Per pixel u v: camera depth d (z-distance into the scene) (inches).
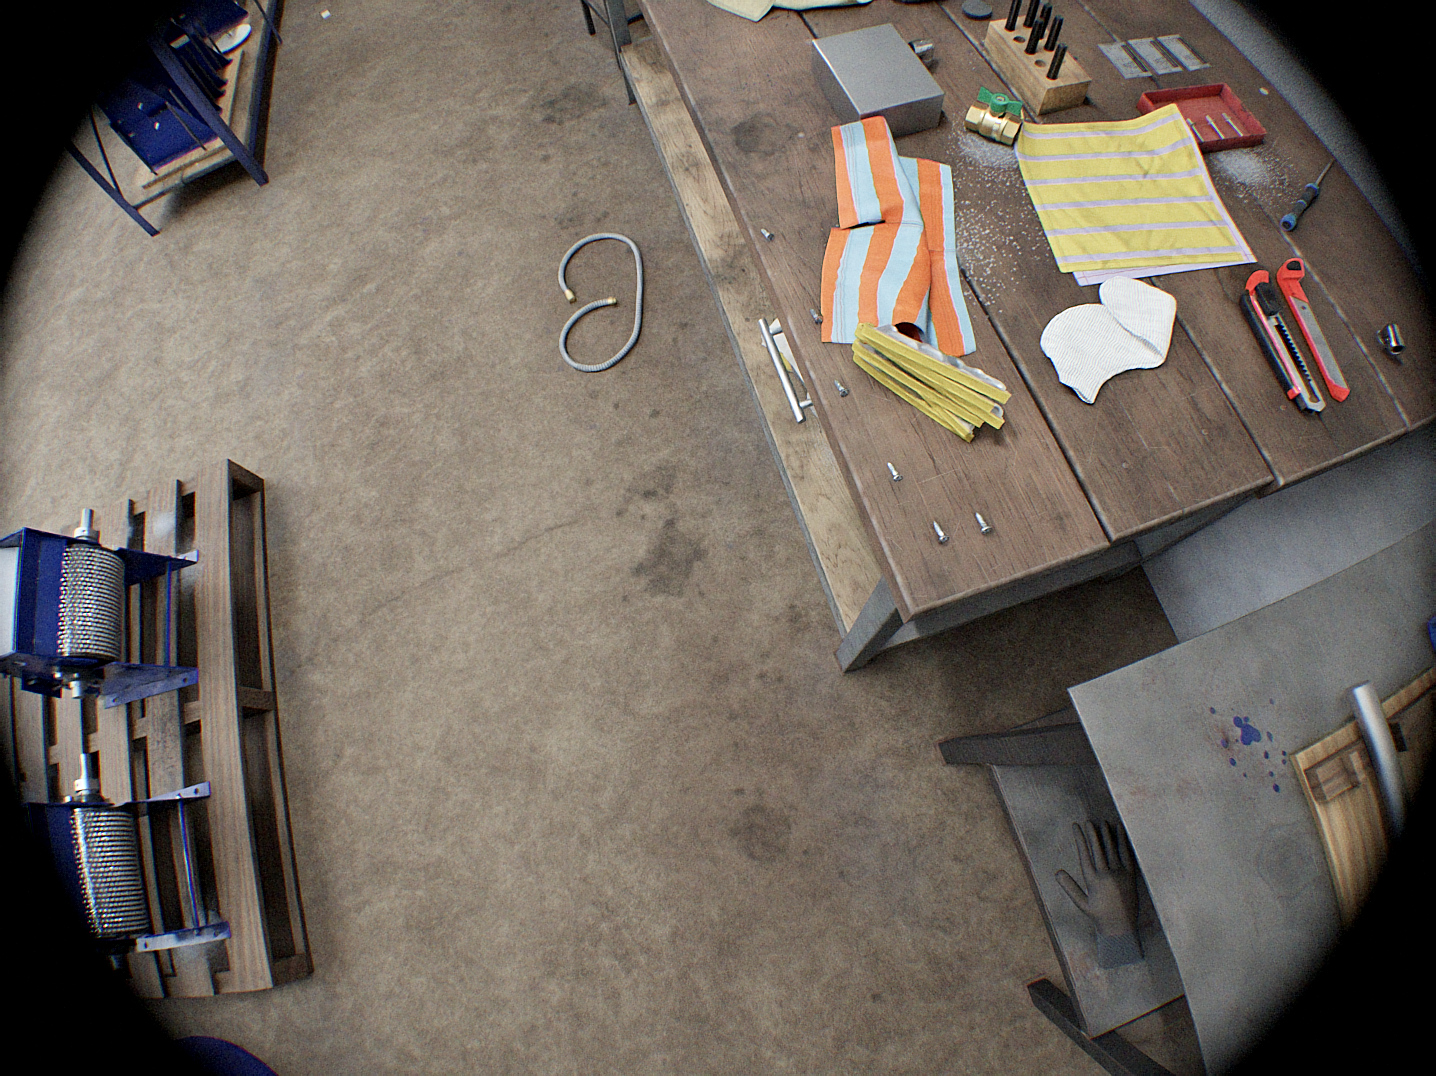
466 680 56.19
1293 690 21.35
